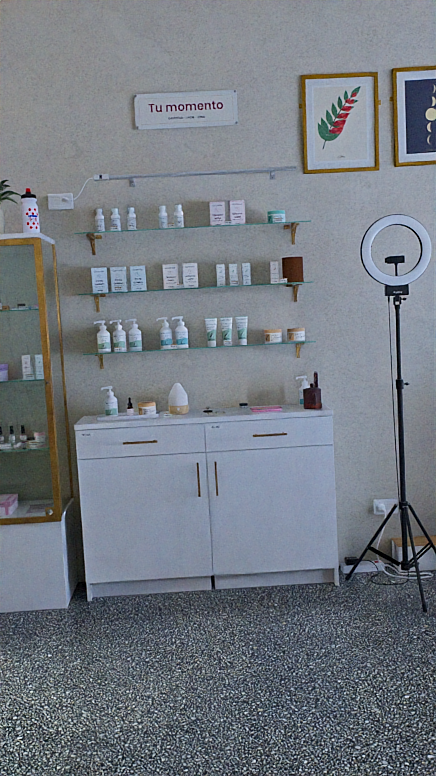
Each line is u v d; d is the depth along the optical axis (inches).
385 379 148.42
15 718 100.94
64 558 137.62
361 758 88.00
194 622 128.12
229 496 138.34
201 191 143.86
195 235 144.65
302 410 138.43
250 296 146.09
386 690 102.77
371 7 141.40
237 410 143.24
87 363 146.53
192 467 137.61
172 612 132.87
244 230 144.81
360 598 134.64
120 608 136.00
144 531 138.56
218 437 137.19
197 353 146.91
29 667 115.25
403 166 144.20
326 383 148.18
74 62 140.94
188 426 136.84
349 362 147.89
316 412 136.74
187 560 139.32
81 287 145.05
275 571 139.98
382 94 143.00
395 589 137.99
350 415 148.94
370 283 146.46
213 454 137.48
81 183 143.12
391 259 131.58
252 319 146.54
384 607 130.21
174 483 137.82
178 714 99.47
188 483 137.89
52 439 133.00
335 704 99.86
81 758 91.02
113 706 102.42
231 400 148.01
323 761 87.78
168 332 141.80
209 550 139.24
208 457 137.51
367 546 140.15
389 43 142.12
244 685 106.03
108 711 101.23
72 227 143.89
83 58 140.91
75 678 110.89
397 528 151.48
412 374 148.46
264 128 143.02
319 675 107.74
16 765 90.46
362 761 87.43
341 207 144.87
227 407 148.13
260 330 146.80
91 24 140.36
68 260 144.48
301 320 146.82
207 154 143.21
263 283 145.91
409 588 138.14
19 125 141.78
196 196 143.93
